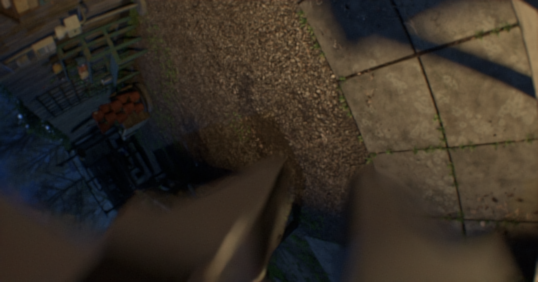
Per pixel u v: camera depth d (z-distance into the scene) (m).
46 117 4.402
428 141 1.138
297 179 2.137
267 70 1.717
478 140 0.944
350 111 1.405
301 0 1.240
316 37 1.301
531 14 0.192
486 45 0.752
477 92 0.862
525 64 0.669
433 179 1.211
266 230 0.057
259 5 1.455
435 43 0.896
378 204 0.055
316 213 2.203
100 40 2.719
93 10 2.341
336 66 1.312
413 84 1.059
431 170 1.197
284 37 1.461
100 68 4.084
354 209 0.057
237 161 2.772
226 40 1.846
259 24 1.527
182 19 2.125
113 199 7.685
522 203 0.880
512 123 0.799
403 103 1.143
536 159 0.767
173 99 3.273
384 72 1.134
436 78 0.967
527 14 0.196
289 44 1.464
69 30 1.730
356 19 1.090
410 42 0.975
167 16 2.279
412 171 1.288
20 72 2.333
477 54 0.794
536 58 0.211
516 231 0.947
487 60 0.775
